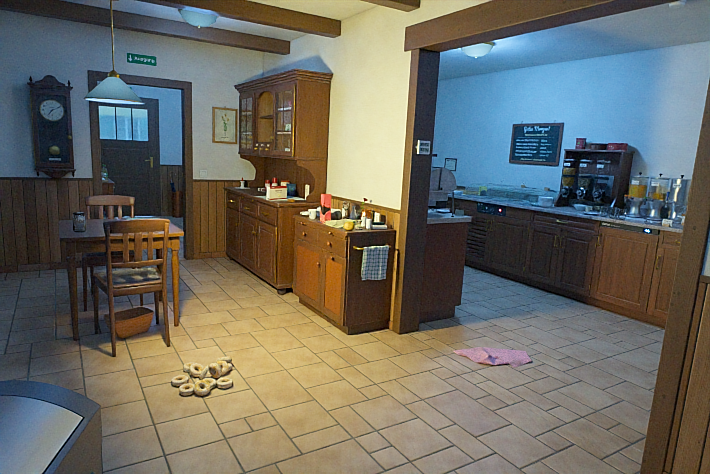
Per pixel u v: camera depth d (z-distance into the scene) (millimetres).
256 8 3870
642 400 2920
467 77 6865
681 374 2049
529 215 5317
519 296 5005
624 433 2551
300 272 4260
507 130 6308
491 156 6563
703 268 1965
